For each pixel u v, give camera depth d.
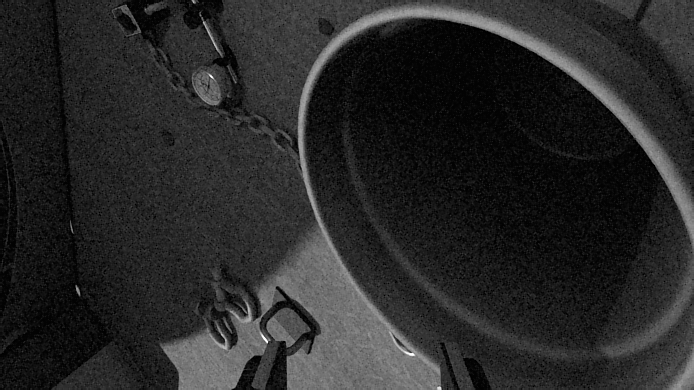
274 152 0.771
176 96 0.925
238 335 1.003
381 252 0.396
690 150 0.232
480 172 0.452
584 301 0.341
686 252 0.271
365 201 0.408
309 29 0.653
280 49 0.701
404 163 0.432
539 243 0.399
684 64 0.392
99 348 1.503
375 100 0.411
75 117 1.294
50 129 1.314
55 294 1.591
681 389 0.237
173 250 1.105
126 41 1.000
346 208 0.398
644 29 0.404
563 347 0.324
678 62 0.394
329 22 0.627
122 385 1.434
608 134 0.431
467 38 0.447
